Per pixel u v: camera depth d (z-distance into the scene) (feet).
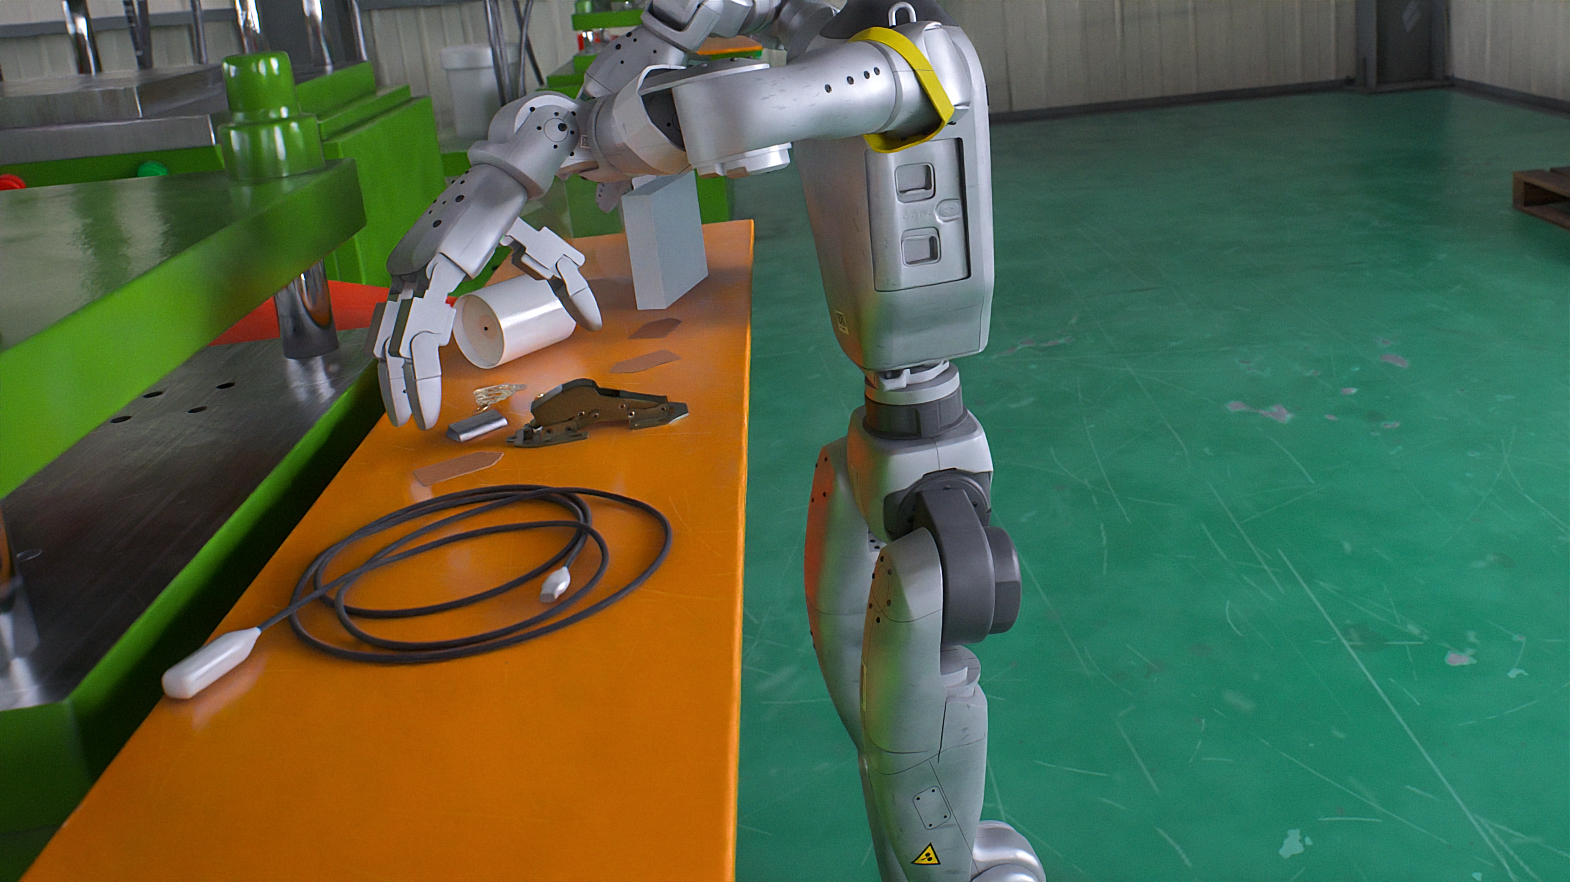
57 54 21.111
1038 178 19.105
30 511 2.490
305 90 9.449
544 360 3.179
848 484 4.027
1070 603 7.390
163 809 1.579
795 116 2.603
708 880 1.398
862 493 3.690
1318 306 12.351
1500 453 8.932
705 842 1.457
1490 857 5.255
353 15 11.717
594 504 2.349
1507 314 11.757
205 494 2.513
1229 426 9.702
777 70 2.613
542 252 2.769
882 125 2.909
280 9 21.101
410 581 2.109
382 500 2.429
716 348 3.180
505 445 2.655
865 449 3.670
